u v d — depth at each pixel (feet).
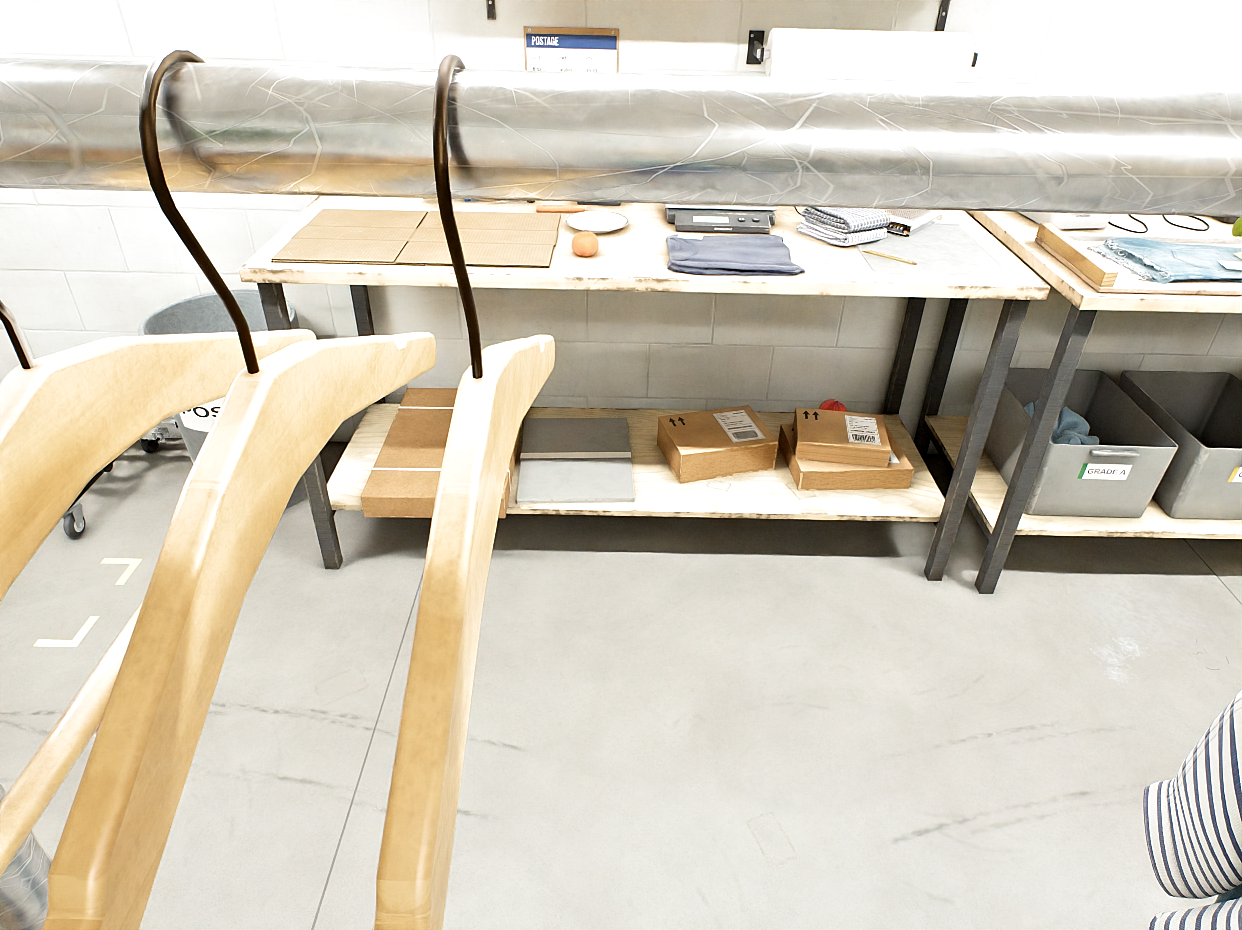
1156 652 6.989
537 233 6.630
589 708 6.366
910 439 8.526
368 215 6.921
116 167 0.682
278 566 7.652
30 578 7.443
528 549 7.934
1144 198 0.697
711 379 8.986
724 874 5.288
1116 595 7.573
